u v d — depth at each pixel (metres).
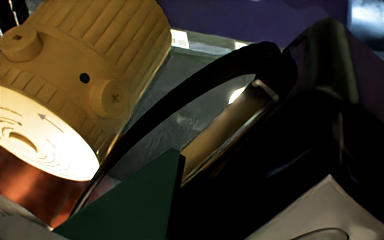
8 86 0.147
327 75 0.094
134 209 0.086
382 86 0.104
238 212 0.095
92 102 0.157
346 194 0.083
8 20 0.218
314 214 0.086
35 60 0.154
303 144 0.087
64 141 0.156
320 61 0.100
